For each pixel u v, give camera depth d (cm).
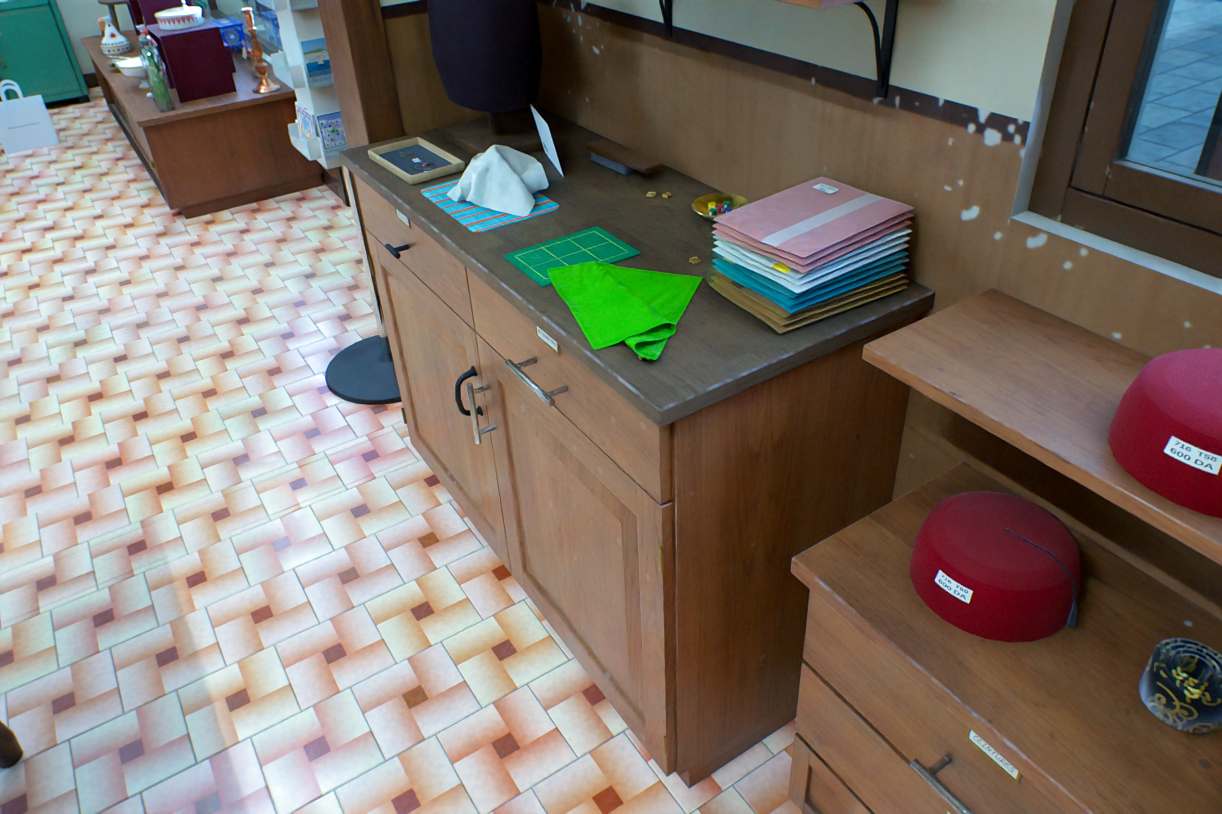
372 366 274.4
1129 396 87.5
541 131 176.1
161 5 442.1
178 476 239.8
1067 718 96.1
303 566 209.1
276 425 257.3
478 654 185.1
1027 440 91.9
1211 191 94.3
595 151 174.7
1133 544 113.0
